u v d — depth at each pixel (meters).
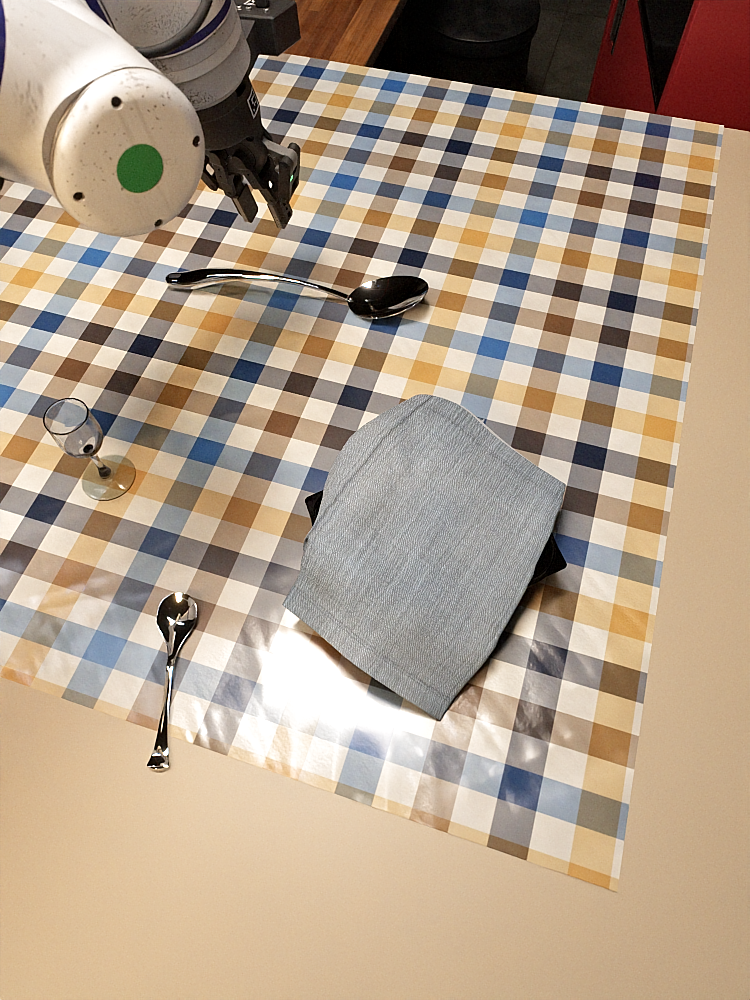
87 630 0.691
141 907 0.577
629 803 0.604
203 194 0.995
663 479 0.756
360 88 1.106
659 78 1.171
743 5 0.993
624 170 0.997
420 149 1.030
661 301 0.877
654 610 0.686
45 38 0.365
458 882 0.580
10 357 0.860
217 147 0.640
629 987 0.543
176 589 0.709
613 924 0.563
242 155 0.669
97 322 0.884
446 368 0.835
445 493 0.678
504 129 1.048
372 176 1.004
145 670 0.670
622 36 1.421
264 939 0.564
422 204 0.973
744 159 1.003
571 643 0.672
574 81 2.548
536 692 0.651
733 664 0.660
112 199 0.423
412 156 1.023
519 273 0.906
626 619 0.682
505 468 0.703
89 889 0.584
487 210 0.964
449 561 0.649
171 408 0.817
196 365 0.847
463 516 0.670
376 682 0.659
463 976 0.549
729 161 1.002
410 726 0.639
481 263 0.916
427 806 0.607
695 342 0.846
